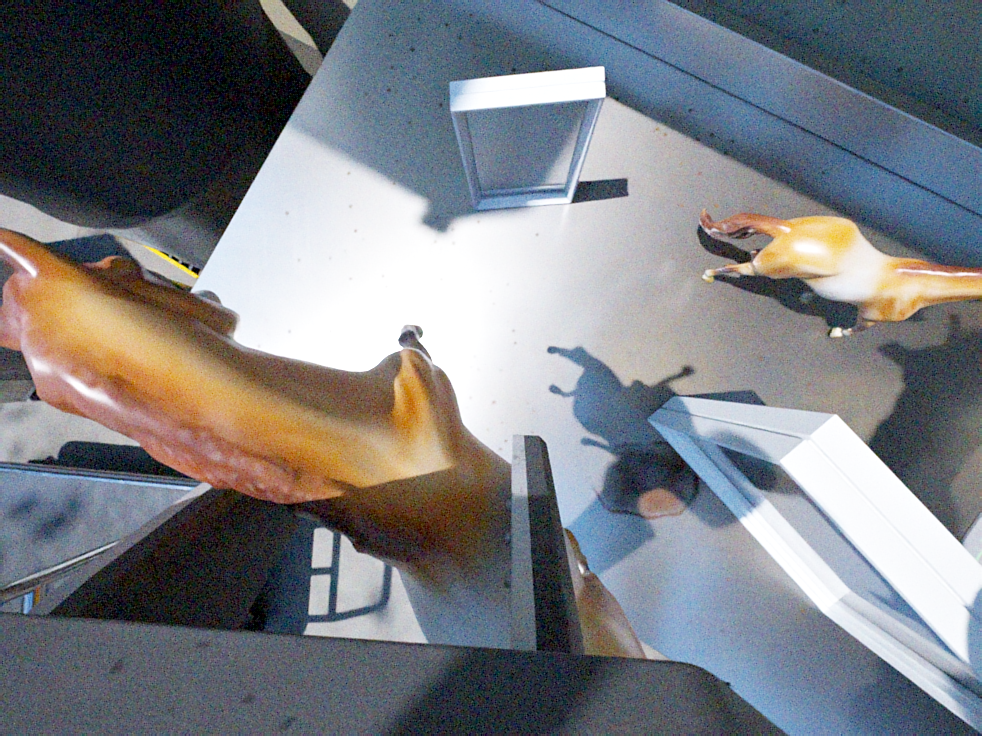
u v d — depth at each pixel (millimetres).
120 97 475
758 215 319
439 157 450
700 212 421
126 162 538
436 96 453
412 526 79
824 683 396
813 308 408
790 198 413
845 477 207
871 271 292
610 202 431
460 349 441
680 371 418
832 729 394
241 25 586
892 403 398
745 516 398
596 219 431
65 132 467
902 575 200
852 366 403
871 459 204
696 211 422
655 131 428
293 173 466
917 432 395
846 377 403
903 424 396
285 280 463
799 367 407
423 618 97
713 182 421
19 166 485
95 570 53
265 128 669
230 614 71
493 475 100
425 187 451
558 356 431
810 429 211
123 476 1127
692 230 422
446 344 443
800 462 207
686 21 379
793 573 397
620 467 421
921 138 361
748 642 404
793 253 302
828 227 293
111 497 1115
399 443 82
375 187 456
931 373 396
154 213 634
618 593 417
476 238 443
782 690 399
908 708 388
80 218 635
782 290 411
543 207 437
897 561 201
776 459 211
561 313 432
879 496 203
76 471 1142
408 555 80
